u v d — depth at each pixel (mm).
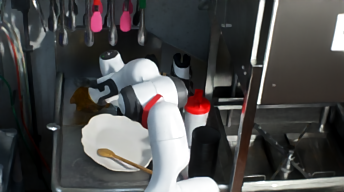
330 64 1862
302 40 1796
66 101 2565
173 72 2406
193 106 2263
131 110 1818
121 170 2193
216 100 2650
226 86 2639
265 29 2015
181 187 1794
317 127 2783
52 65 2706
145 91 1833
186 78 2405
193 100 2281
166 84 1860
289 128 2765
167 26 2657
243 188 2212
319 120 2814
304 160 2633
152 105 1798
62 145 2339
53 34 2611
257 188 2216
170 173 1764
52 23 2269
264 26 2031
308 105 2668
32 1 2502
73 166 2249
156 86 1848
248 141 2008
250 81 1858
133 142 2367
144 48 2662
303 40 1796
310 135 2754
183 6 2605
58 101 2497
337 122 2764
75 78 2642
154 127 1773
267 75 1859
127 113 1833
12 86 2748
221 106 2612
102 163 2223
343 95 1945
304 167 2450
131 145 2352
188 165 2294
